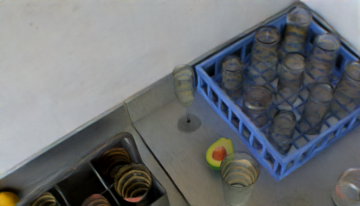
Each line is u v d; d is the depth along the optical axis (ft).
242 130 3.368
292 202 3.201
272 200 3.233
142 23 2.812
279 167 3.307
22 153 3.230
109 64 2.968
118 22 2.688
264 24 3.532
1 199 3.287
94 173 3.472
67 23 2.470
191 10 2.965
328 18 3.395
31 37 2.407
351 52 3.327
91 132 3.447
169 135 3.587
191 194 3.345
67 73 2.812
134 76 3.231
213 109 3.632
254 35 3.476
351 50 3.313
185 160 3.472
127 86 3.284
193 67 3.490
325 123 3.416
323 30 3.399
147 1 2.672
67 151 3.475
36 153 3.312
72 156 3.573
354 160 3.268
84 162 2.612
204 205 3.294
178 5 2.854
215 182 3.358
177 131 3.592
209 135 3.535
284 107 3.545
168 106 3.707
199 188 3.356
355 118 3.149
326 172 3.261
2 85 2.578
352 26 3.190
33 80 2.691
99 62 2.896
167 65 3.344
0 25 2.223
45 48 2.533
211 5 3.034
